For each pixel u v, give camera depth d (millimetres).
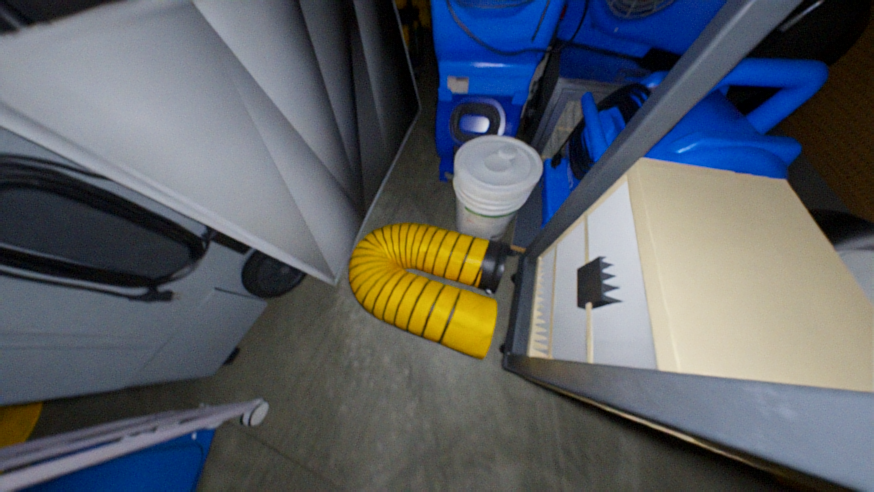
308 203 700
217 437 628
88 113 317
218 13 444
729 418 117
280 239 621
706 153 385
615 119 528
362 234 986
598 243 384
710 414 125
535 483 551
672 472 550
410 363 705
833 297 219
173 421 537
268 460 597
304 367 713
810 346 197
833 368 188
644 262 264
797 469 94
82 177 355
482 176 642
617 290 305
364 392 669
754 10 176
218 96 457
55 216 324
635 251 309
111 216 373
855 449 81
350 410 647
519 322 553
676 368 195
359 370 701
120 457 457
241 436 627
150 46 365
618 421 606
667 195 297
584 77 653
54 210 322
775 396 103
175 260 470
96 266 375
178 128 406
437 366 697
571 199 422
